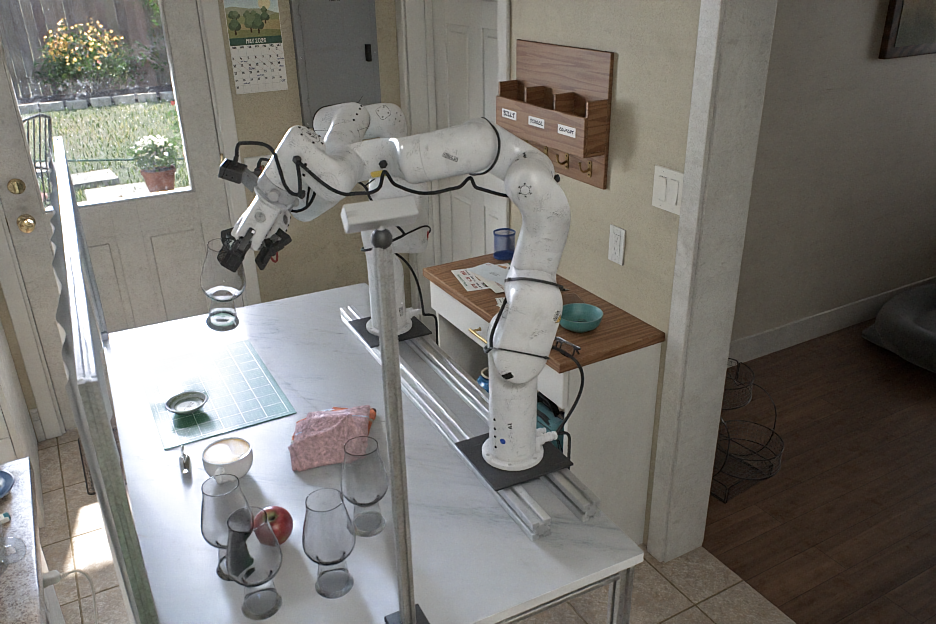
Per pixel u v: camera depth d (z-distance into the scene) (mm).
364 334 2111
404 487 1122
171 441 1739
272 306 2409
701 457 2434
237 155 1419
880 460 3031
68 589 2496
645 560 2561
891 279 4168
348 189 1385
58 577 1432
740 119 1987
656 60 2079
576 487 1507
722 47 1876
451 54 3300
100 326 2218
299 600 1303
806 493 2857
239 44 3099
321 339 2193
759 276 3615
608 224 2415
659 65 2073
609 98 2264
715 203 2054
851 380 3593
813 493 2856
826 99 3401
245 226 1436
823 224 3709
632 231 2322
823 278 3865
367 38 3311
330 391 1929
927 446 3109
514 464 1543
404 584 1193
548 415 2511
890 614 2333
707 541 2636
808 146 3455
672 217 2158
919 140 3841
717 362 2301
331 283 3687
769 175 3398
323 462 1630
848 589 2427
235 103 3180
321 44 3226
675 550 2550
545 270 1389
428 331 2120
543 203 1316
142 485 1598
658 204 2190
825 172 3577
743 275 3556
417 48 3392
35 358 3142
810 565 2524
